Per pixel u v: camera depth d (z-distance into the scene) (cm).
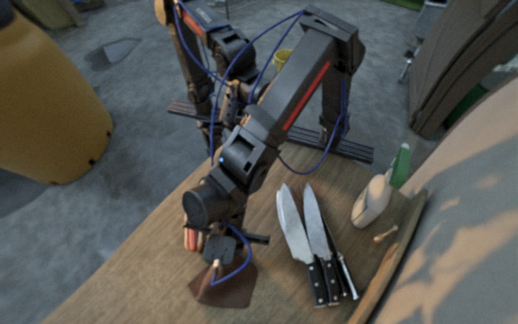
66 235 143.9
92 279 51.6
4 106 111.9
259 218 61.4
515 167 30.5
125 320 46.7
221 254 35.0
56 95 128.5
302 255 52.3
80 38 319.5
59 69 129.8
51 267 132.0
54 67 126.4
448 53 135.2
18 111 116.0
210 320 47.8
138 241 57.9
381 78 229.9
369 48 264.8
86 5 378.8
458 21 139.3
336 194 64.4
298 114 34.7
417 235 50.2
